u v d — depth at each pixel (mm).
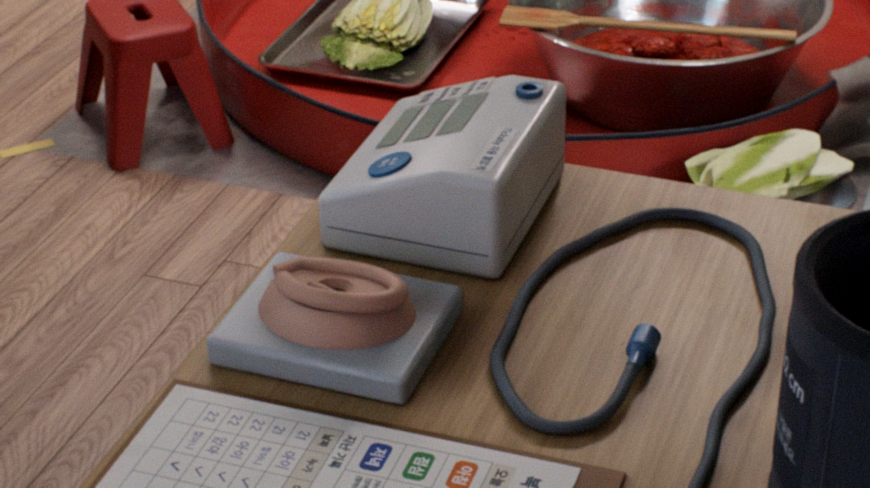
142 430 787
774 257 916
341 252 927
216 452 772
